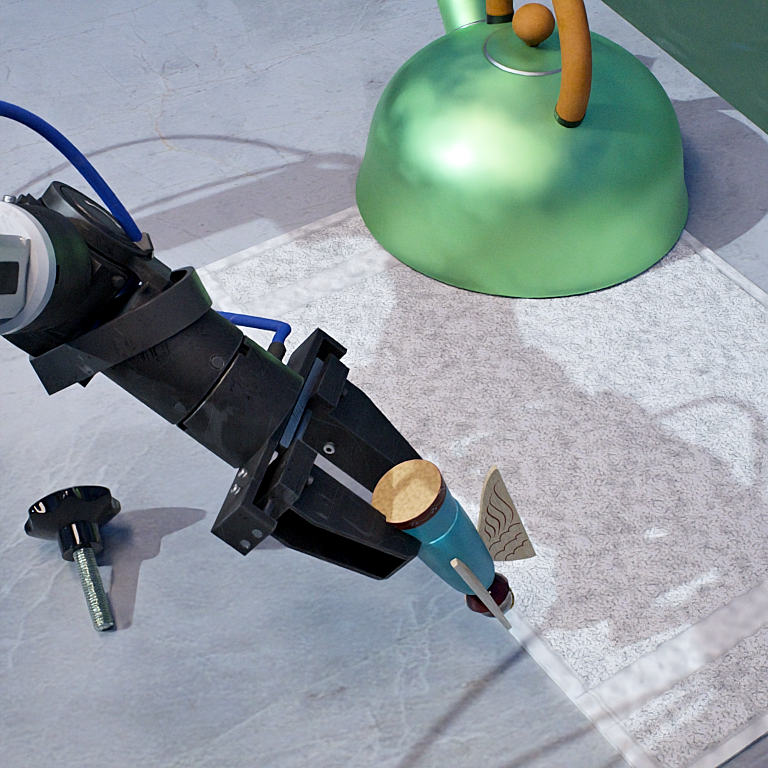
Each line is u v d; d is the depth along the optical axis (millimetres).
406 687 805
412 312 1023
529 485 907
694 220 1104
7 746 776
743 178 1143
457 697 800
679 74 1252
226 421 694
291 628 834
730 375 976
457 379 975
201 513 897
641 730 779
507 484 907
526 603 841
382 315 1021
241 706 796
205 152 1169
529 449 928
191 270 699
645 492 902
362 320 1017
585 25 945
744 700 791
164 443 939
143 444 939
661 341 1001
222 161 1160
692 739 774
